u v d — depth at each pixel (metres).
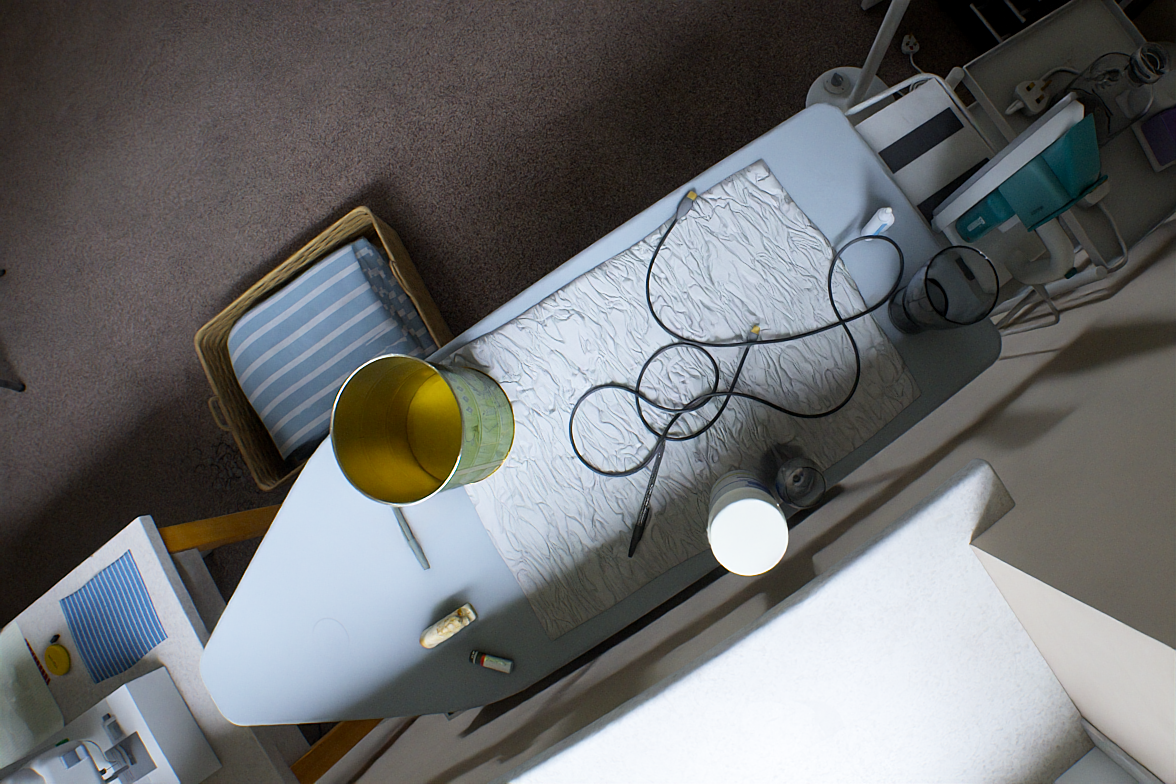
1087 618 0.314
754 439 0.714
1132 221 0.882
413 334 1.486
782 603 0.477
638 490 0.699
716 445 0.711
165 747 0.656
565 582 0.679
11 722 0.696
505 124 1.673
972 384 0.969
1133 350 0.602
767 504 0.504
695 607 0.793
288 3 1.710
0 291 1.521
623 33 1.729
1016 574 0.398
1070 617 0.341
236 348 1.366
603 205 1.650
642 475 0.702
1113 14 0.935
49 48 1.658
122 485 1.462
